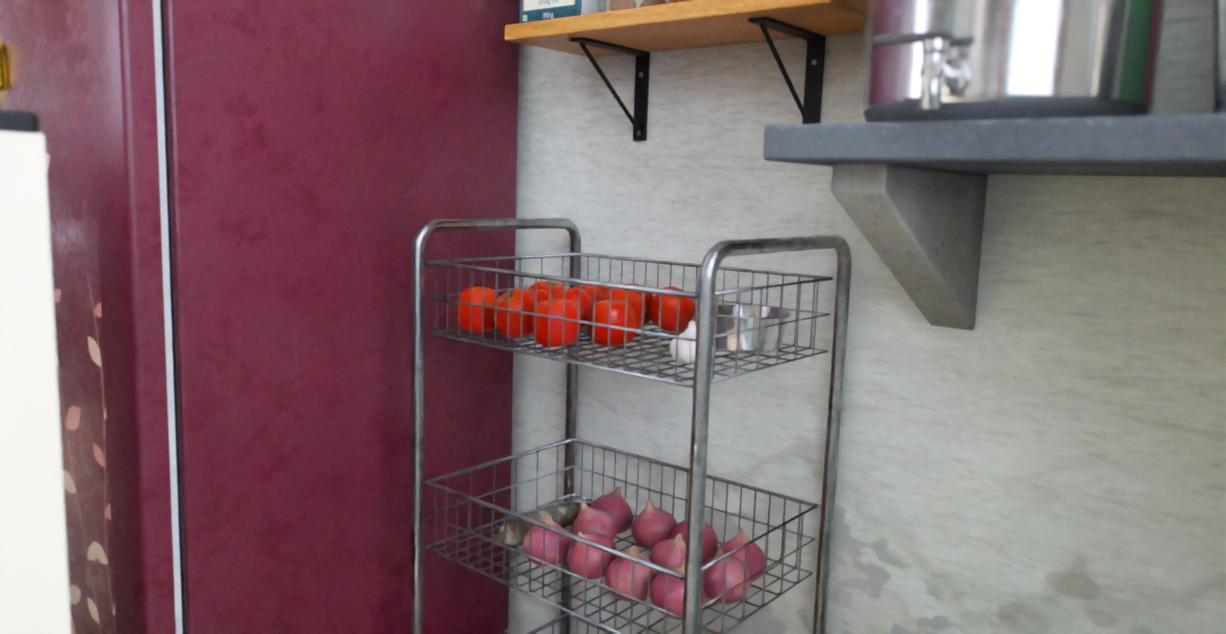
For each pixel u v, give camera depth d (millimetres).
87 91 944
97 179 949
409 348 1217
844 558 1089
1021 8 626
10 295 556
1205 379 834
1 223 548
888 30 696
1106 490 896
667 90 1200
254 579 1076
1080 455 909
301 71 1048
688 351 923
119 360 958
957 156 641
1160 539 869
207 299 992
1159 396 859
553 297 1064
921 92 625
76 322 1010
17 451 569
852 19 941
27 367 568
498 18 1272
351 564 1183
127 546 988
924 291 908
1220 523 836
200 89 960
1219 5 575
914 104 677
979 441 973
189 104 953
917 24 669
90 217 966
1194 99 821
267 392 1061
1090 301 891
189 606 1018
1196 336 835
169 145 947
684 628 852
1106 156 580
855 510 1075
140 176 923
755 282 1137
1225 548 835
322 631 1160
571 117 1315
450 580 1324
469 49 1238
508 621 1434
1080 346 900
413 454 1105
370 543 1203
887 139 673
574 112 1311
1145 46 644
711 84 1155
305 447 1109
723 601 925
